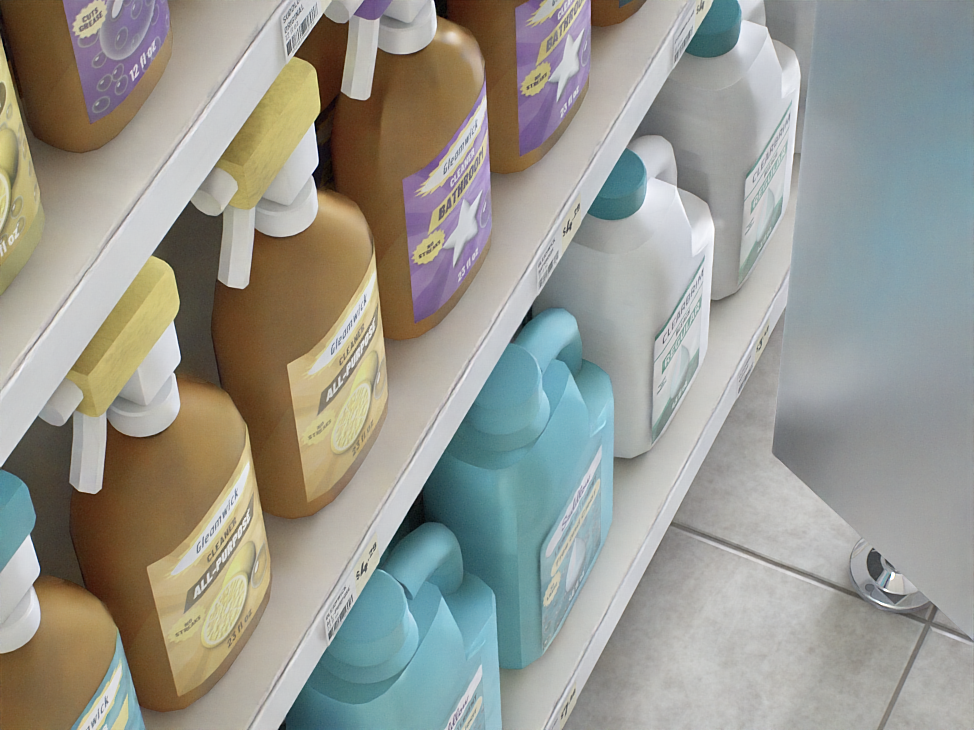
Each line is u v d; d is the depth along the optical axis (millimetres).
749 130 1757
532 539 1606
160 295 1121
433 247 1378
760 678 1877
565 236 1496
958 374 1587
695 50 1726
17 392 1009
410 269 1378
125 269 1059
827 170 1581
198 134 1078
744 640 1895
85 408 1109
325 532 1363
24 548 1085
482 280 1454
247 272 1211
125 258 1055
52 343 1022
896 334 1620
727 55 1736
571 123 1518
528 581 1640
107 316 1106
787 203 1944
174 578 1214
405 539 1524
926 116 1466
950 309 1555
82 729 1160
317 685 1478
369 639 1453
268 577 1322
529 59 1424
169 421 1170
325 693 1475
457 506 1588
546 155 1505
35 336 1015
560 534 1644
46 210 1049
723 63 1735
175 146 1069
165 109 1078
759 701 1866
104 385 1104
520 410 1548
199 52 1096
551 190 1490
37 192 1024
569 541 1673
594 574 1766
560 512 1628
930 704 1861
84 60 1022
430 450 1407
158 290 1119
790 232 1929
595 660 1760
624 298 1673
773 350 2042
